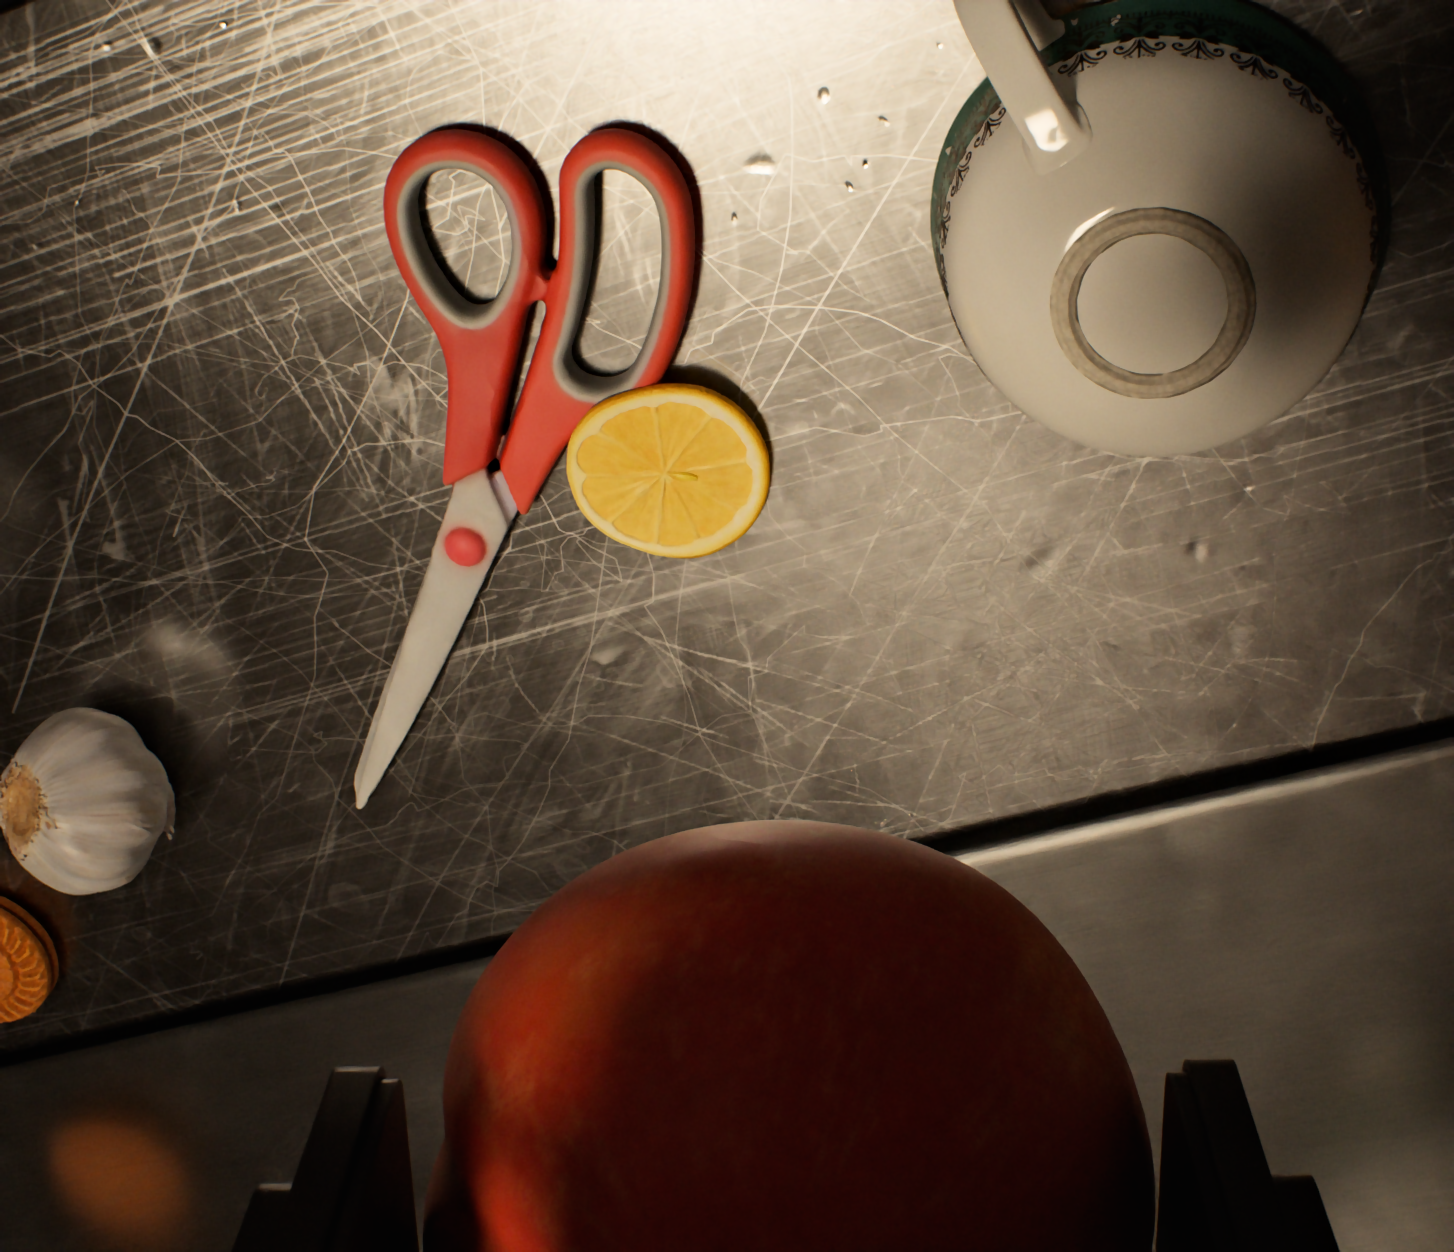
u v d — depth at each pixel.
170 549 0.598
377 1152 0.228
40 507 0.598
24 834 0.600
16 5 0.528
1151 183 0.452
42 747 0.600
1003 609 0.565
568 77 0.514
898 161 0.511
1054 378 0.477
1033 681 0.574
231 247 0.550
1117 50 0.464
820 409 0.545
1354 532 0.538
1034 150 0.460
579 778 0.613
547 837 0.625
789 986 0.221
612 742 0.605
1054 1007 0.234
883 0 0.493
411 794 0.626
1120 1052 0.243
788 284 0.530
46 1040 0.699
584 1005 0.226
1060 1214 0.223
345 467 0.576
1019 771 0.588
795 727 0.593
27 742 0.606
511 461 0.555
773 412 0.548
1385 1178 0.441
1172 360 0.468
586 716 0.603
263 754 0.627
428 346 0.555
